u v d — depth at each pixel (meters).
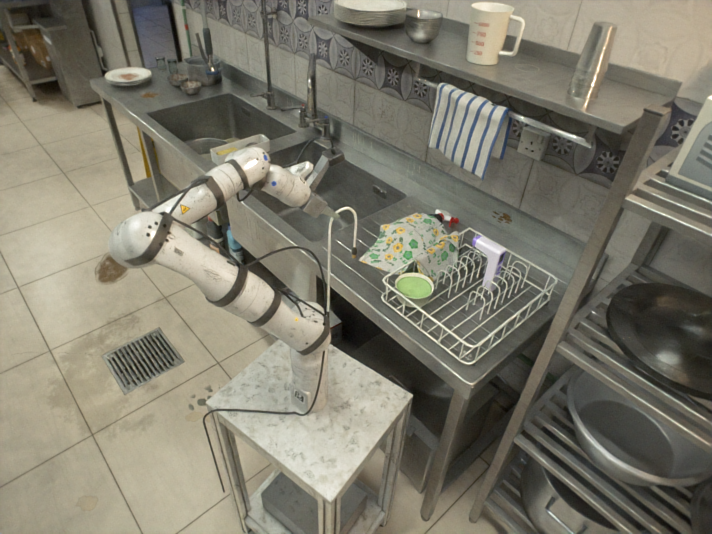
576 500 1.711
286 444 1.193
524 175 1.650
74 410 2.143
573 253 1.595
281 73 2.503
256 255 2.112
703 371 1.093
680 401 1.056
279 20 2.335
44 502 1.835
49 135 4.210
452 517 1.847
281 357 1.402
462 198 1.866
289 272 1.923
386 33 1.588
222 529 1.784
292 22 2.266
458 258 1.641
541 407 1.521
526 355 1.986
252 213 1.817
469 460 1.818
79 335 2.477
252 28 2.538
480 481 1.960
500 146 1.375
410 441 1.740
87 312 2.603
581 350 1.765
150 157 2.632
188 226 0.869
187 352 2.417
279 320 1.004
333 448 1.189
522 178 1.660
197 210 0.945
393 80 1.930
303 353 1.085
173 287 2.779
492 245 1.411
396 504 1.877
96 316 2.583
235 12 2.599
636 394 1.066
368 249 1.662
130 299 2.691
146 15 7.504
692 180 0.918
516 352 1.352
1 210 3.309
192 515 1.818
